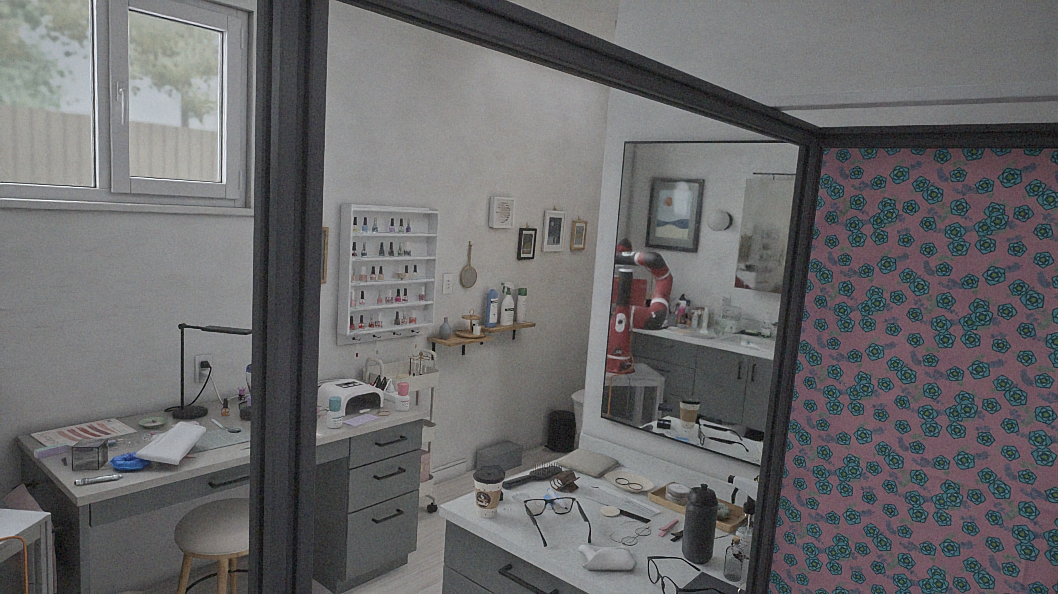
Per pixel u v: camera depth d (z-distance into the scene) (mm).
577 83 4491
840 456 1092
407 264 3593
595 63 592
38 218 2340
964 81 1540
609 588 1482
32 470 2299
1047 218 906
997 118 1503
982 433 968
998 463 956
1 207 2245
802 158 1065
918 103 796
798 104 870
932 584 1021
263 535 430
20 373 2363
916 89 782
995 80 1502
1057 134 863
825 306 1093
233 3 2736
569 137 4506
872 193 1039
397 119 3428
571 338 4845
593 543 1676
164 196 2682
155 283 2659
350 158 3252
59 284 2415
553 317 4649
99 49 2446
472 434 4188
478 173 3914
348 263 3234
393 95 3389
